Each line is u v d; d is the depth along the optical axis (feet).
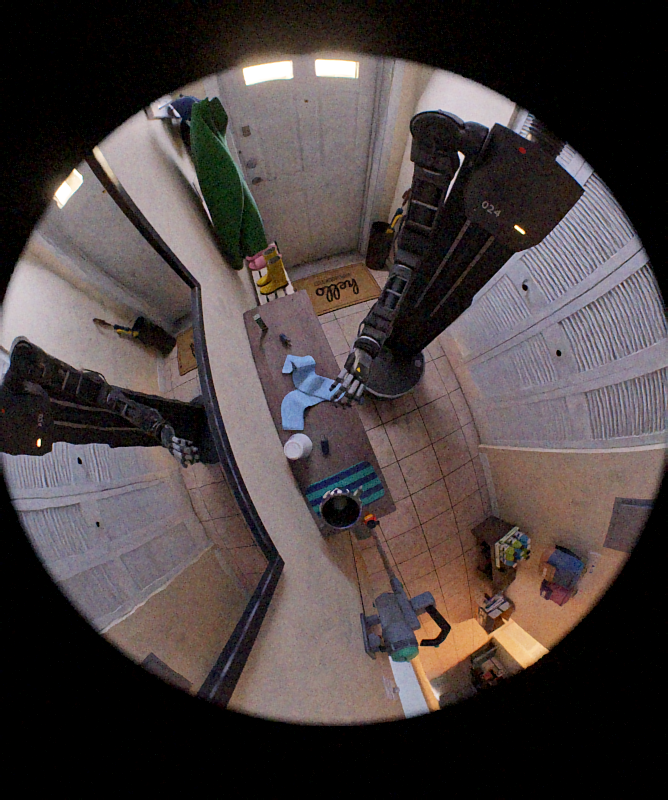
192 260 1.145
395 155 2.155
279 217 3.623
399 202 3.381
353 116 1.266
